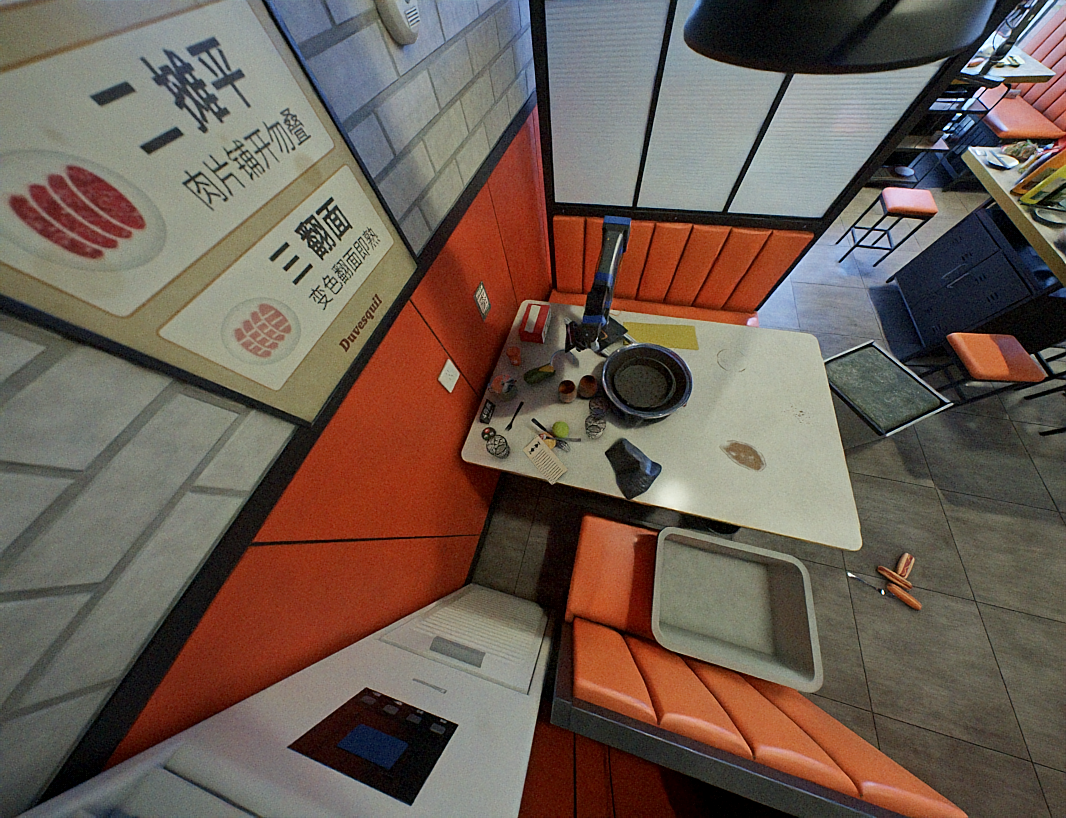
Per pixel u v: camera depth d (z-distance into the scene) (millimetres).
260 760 355
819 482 867
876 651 1233
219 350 341
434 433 852
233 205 329
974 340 1406
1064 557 1339
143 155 264
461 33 645
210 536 371
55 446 251
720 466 909
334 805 327
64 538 264
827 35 227
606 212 1316
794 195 1108
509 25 826
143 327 283
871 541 1422
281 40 343
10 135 207
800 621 847
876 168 974
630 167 1151
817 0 221
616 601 1002
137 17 248
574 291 1756
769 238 1239
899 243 2102
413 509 820
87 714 298
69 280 240
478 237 884
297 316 418
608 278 803
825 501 841
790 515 831
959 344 1418
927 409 1134
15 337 225
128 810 300
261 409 392
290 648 517
